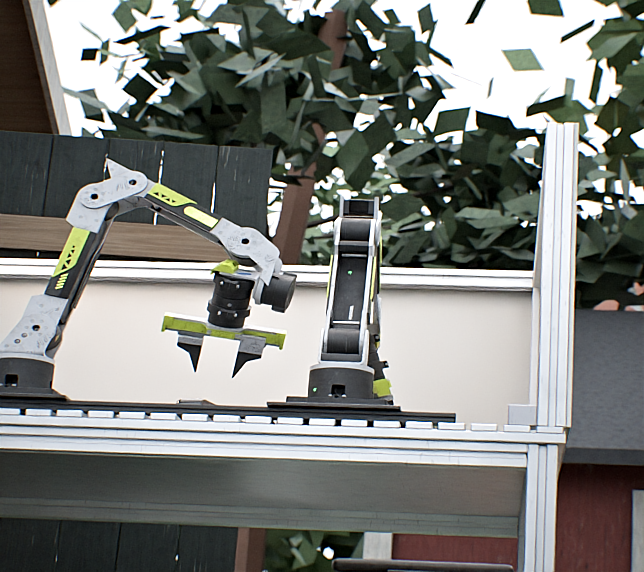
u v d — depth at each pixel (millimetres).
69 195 4221
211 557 3953
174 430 2504
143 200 2759
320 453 2477
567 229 2549
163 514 3331
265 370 3456
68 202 4215
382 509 3251
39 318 2638
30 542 3936
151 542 3955
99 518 3331
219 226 2678
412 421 2483
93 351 3502
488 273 3441
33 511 3347
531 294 3460
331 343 2607
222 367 3466
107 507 3337
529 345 3424
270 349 3470
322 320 3481
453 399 3400
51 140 4266
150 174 4254
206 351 3480
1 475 3065
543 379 2475
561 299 2513
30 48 5156
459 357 3428
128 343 3501
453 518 3269
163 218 4218
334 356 2578
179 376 3468
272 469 2827
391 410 2491
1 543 3930
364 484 2941
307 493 3088
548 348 2490
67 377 3488
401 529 3270
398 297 3483
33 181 4226
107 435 2515
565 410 2456
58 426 2522
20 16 5070
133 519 3324
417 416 2488
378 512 3285
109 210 2714
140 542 3953
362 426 2476
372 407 2480
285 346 3469
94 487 3158
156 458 2776
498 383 3403
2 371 2602
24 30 5107
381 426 2472
